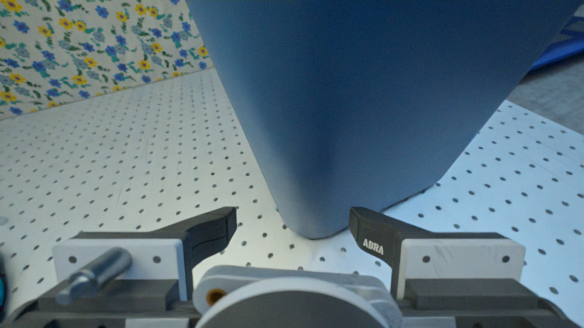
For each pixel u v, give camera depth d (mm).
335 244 230
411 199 258
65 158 384
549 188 249
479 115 171
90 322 65
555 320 65
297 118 97
